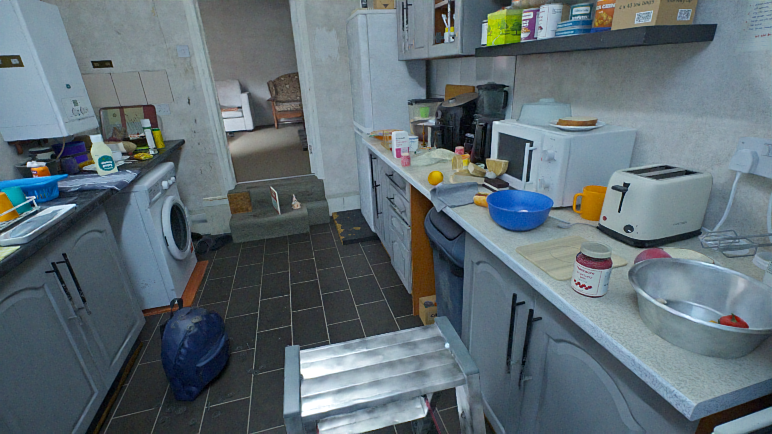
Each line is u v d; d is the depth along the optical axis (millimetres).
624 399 730
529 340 1027
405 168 1890
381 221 2700
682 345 643
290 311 2299
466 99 2054
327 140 3492
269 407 1645
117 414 1650
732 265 891
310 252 3036
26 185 1564
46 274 1313
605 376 767
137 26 2797
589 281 783
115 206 2061
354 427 1215
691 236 1016
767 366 604
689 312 734
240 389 1747
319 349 913
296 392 769
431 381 802
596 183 1258
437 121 2138
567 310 793
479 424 806
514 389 1139
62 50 2104
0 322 1094
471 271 1326
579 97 1457
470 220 1224
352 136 3541
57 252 1388
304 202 3585
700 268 747
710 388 570
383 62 2700
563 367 892
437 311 1930
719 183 1018
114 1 2710
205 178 3324
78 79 2225
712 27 965
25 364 1163
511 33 1452
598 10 1186
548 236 1085
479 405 806
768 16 866
